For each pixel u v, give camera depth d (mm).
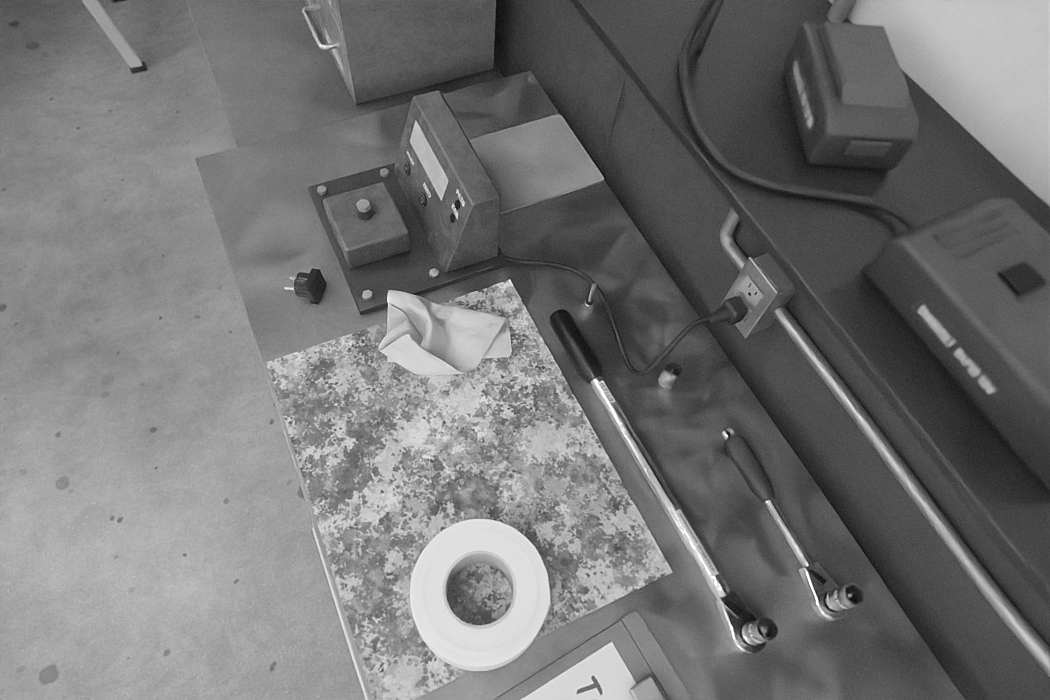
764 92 611
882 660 808
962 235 472
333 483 880
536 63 1359
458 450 910
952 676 855
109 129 2395
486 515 868
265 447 1841
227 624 1619
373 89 1363
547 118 1236
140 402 1889
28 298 2036
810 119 561
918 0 600
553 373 976
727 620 807
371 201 1045
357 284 1025
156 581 1658
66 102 2451
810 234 530
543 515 872
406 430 921
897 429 800
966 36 573
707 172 568
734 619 807
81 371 1926
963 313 444
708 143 565
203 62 2590
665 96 602
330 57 1443
